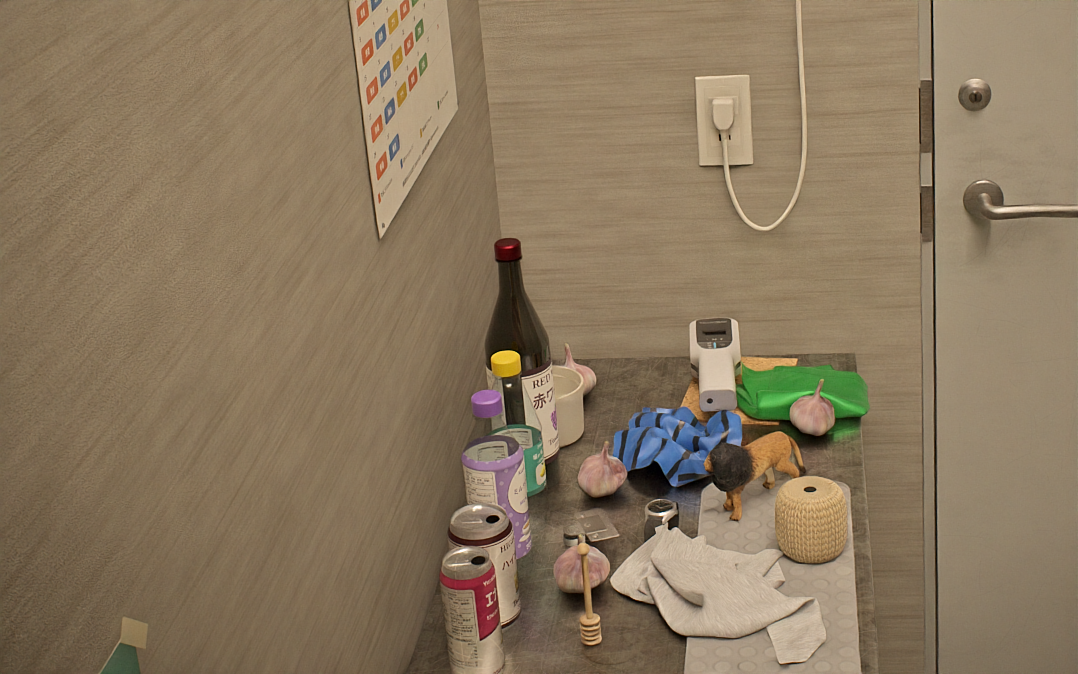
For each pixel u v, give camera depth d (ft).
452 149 6.692
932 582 8.030
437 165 6.416
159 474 3.633
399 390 5.725
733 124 7.355
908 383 7.701
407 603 5.738
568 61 7.365
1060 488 7.806
